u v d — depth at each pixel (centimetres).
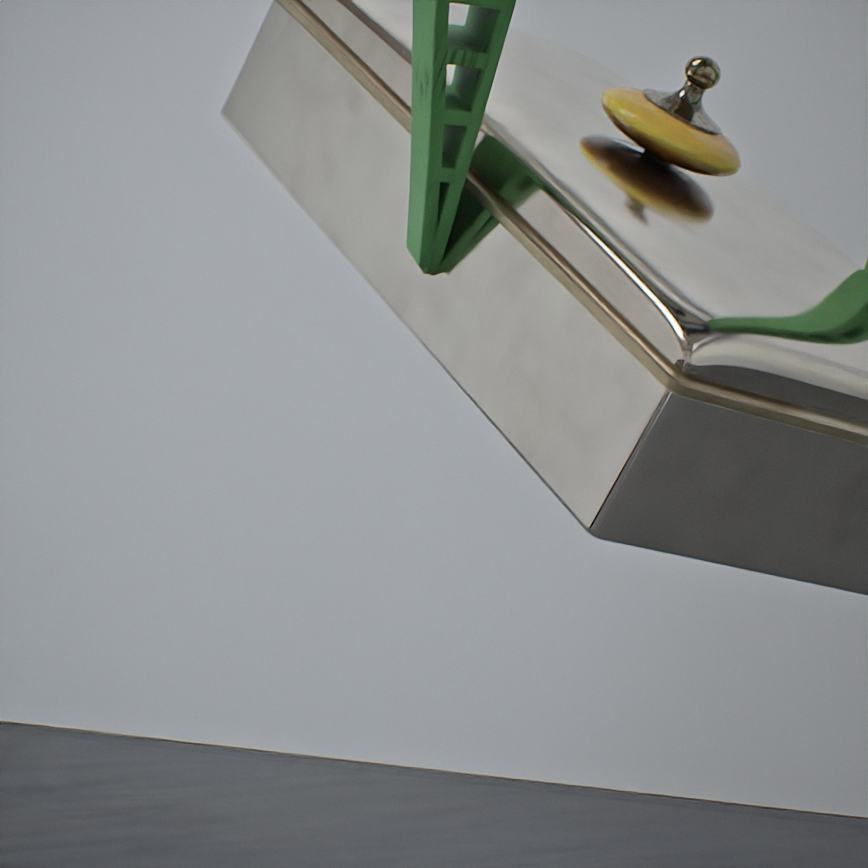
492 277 42.9
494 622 74.7
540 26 73.1
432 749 75.5
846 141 71.0
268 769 74.7
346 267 75.2
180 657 77.6
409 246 44.6
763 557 41.7
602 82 51.3
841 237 71.2
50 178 77.7
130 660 78.0
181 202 76.5
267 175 75.7
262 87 50.3
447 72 45.7
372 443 75.4
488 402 42.3
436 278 44.2
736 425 39.7
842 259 46.8
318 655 76.3
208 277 76.5
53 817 67.4
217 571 77.0
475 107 42.6
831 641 72.0
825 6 70.9
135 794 70.6
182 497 77.2
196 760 75.4
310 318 75.7
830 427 40.6
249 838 66.3
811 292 43.1
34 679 79.0
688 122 45.8
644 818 70.9
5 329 78.4
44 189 77.7
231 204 76.1
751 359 39.2
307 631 76.4
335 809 70.0
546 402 41.1
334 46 48.2
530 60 49.7
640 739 73.8
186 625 77.4
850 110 70.9
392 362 75.1
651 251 40.7
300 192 48.4
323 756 76.5
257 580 76.7
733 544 41.2
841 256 47.0
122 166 77.0
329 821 68.6
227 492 76.8
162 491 77.4
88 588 78.3
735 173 49.1
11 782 71.3
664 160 45.9
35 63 77.5
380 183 46.2
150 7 76.4
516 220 42.6
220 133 76.0
